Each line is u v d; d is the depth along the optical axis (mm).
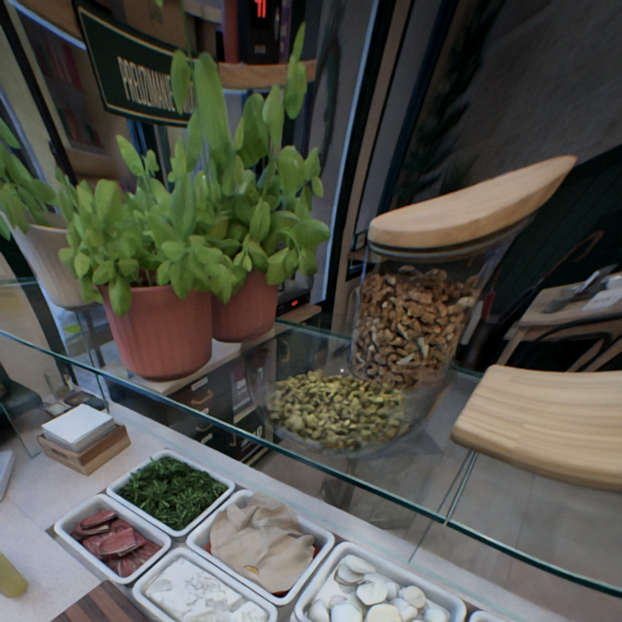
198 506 955
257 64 1451
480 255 3134
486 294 3241
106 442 1101
